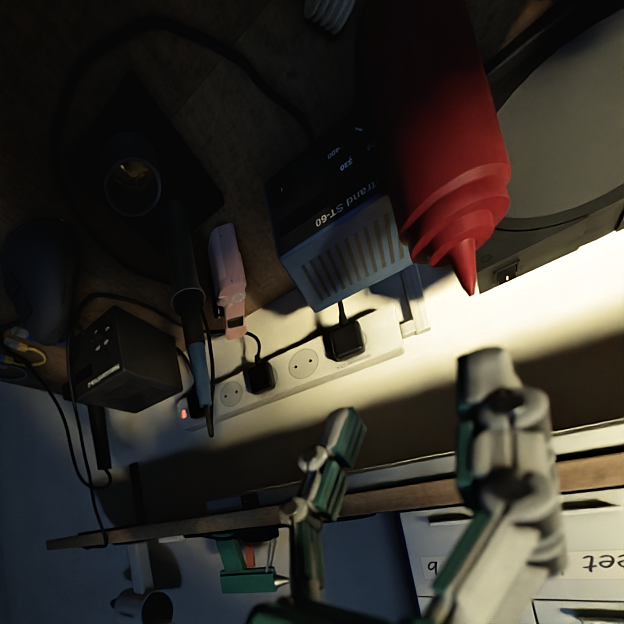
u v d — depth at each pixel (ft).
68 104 0.779
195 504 2.041
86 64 0.707
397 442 1.360
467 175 0.583
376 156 0.832
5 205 0.988
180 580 2.138
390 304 1.263
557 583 0.701
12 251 1.093
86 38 0.679
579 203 0.754
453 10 0.597
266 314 1.706
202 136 0.889
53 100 0.768
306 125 0.871
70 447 1.956
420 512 0.850
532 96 0.796
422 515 0.847
